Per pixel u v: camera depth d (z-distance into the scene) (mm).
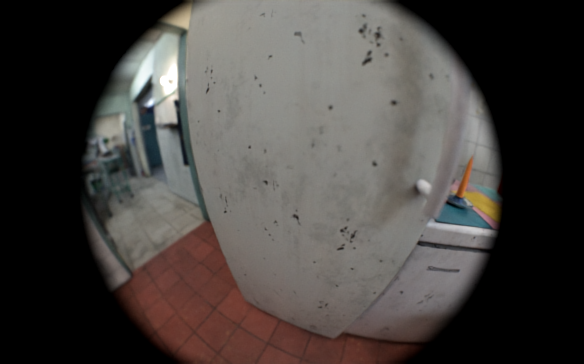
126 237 1026
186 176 1691
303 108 197
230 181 323
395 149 164
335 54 148
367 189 201
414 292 276
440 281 230
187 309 604
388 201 193
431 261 231
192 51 231
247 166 283
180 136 1293
